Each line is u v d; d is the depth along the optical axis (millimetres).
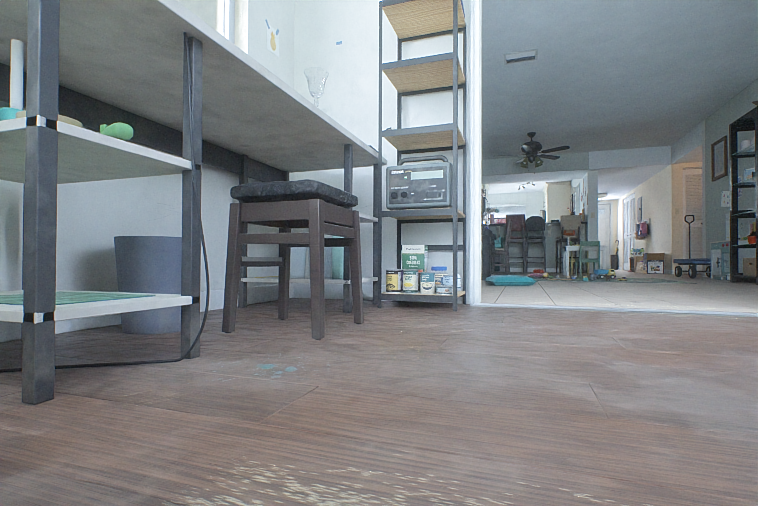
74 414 585
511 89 5375
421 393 684
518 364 881
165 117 1449
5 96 1060
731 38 4136
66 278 1259
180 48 978
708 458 460
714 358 943
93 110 1278
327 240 1468
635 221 10425
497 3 3590
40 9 630
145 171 941
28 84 635
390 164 2308
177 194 1665
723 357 953
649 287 3649
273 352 988
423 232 2241
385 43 2327
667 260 8131
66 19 862
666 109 6056
